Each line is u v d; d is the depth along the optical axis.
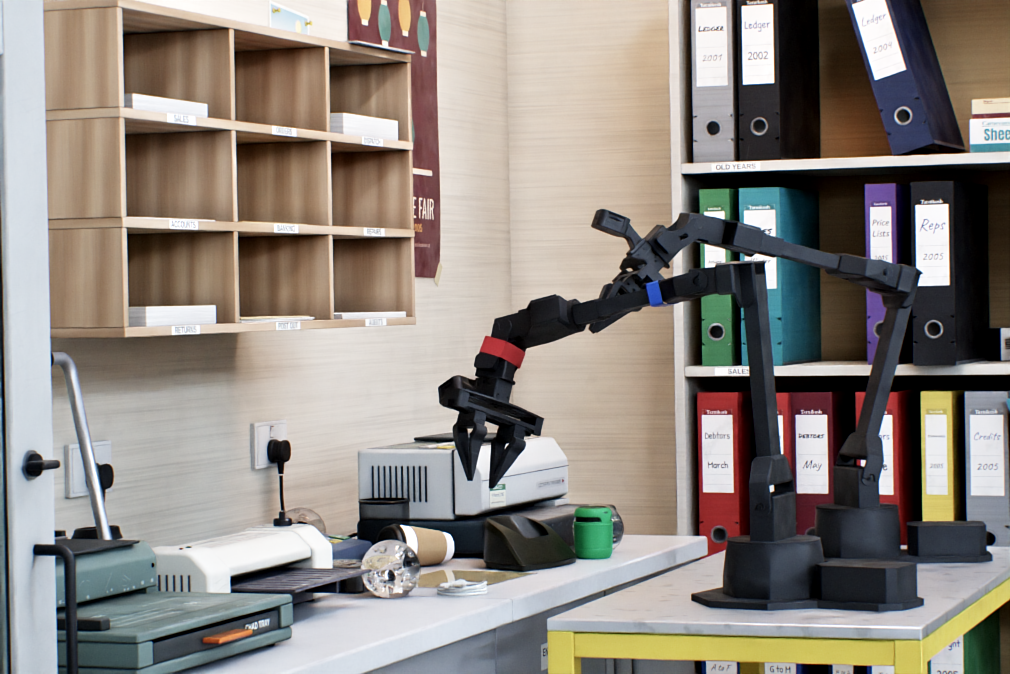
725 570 3.483
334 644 3.067
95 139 3.188
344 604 3.465
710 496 4.776
